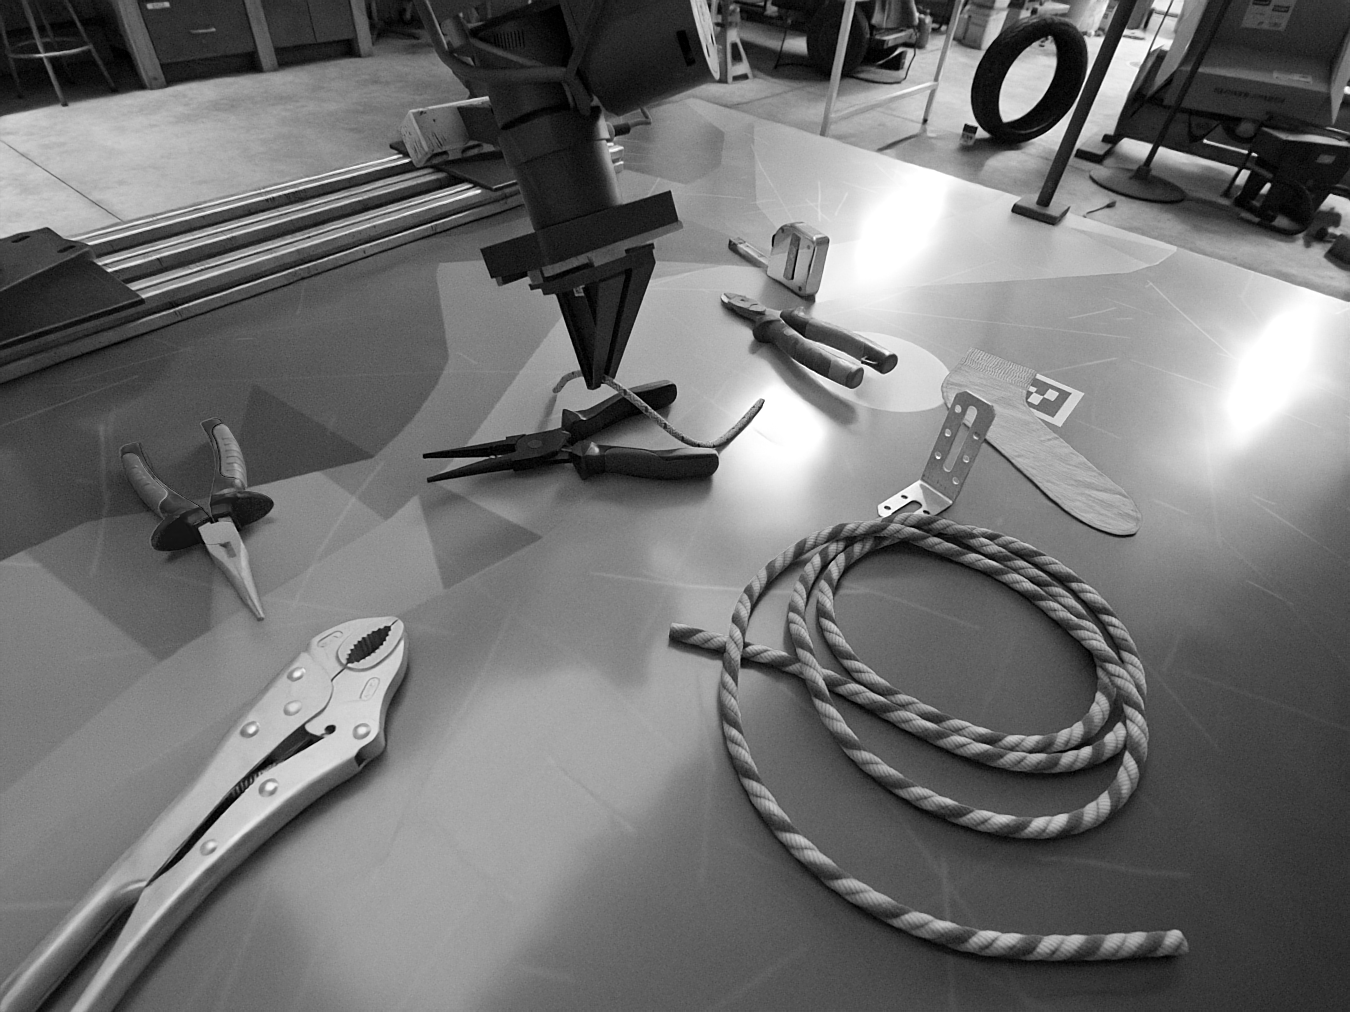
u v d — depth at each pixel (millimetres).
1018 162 3777
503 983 279
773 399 582
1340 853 343
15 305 532
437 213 744
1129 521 505
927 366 639
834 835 331
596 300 435
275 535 436
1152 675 412
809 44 4765
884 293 737
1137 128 4050
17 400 509
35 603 387
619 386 474
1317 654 433
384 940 286
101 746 333
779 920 303
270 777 313
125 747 334
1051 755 360
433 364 580
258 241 681
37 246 579
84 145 2954
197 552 422
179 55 3565
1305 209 3435
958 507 504
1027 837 332
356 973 277
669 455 486
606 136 392
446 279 685
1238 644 434
